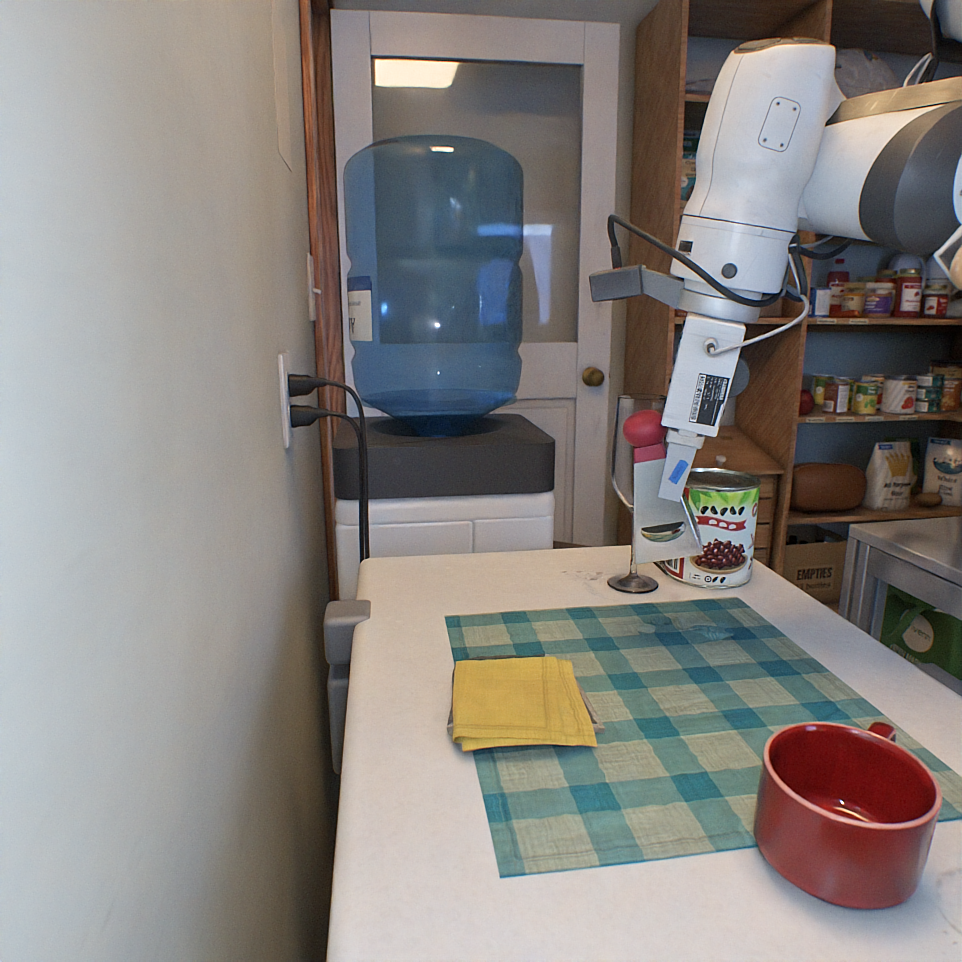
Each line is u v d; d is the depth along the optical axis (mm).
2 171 229
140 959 322
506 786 461
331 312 2189
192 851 415
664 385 2210
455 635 680
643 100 2277
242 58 661
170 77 424
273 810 691
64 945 249
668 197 2117
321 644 1231
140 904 326
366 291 983
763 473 2338
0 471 224
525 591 789
